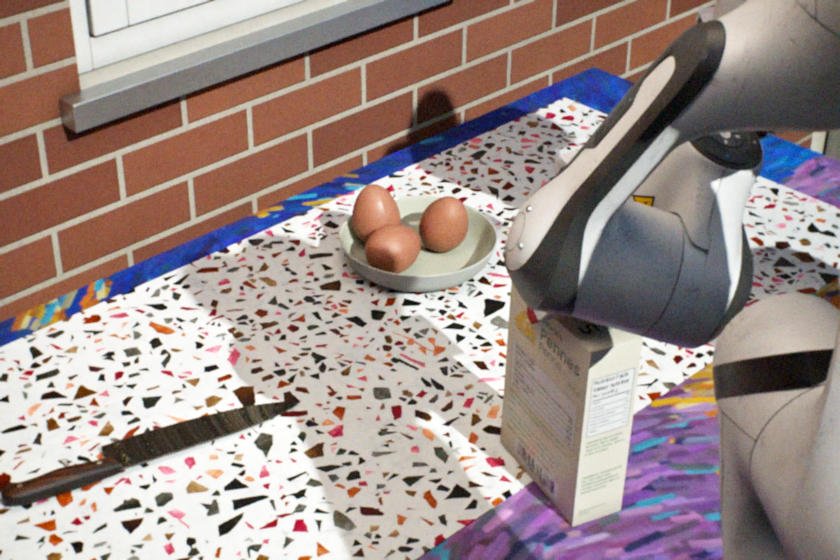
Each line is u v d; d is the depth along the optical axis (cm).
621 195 100.7
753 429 87.1
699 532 135.0
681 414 150.3
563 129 206.6
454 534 134.4
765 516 91.6
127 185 177.9
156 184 181.1
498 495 138.9
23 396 151.7
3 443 145.0
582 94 217.2
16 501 135.6
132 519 135.6
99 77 170.6
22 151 165.1
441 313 165.8
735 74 93.3
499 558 131.8
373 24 193.1
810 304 92.4
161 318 164.4
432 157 198.9
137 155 177.2
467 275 168.0
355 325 163.6
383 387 153.6
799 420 83.3
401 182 192.6
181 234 187.4
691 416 150.0
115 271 181.9
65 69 165.0
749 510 91.7
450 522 135.6
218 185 188.7
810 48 90.5
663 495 139.4
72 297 168.3
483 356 158.6
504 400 142.5
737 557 92.7
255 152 191.1
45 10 160.1
